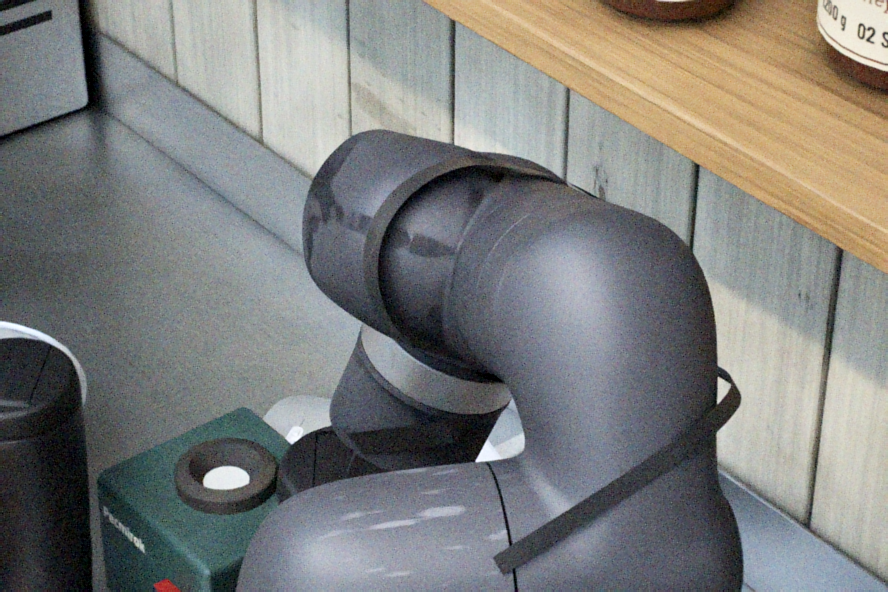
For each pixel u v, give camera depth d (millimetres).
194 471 1367
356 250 919
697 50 1060
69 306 1680
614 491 796
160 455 1392
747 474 1410
